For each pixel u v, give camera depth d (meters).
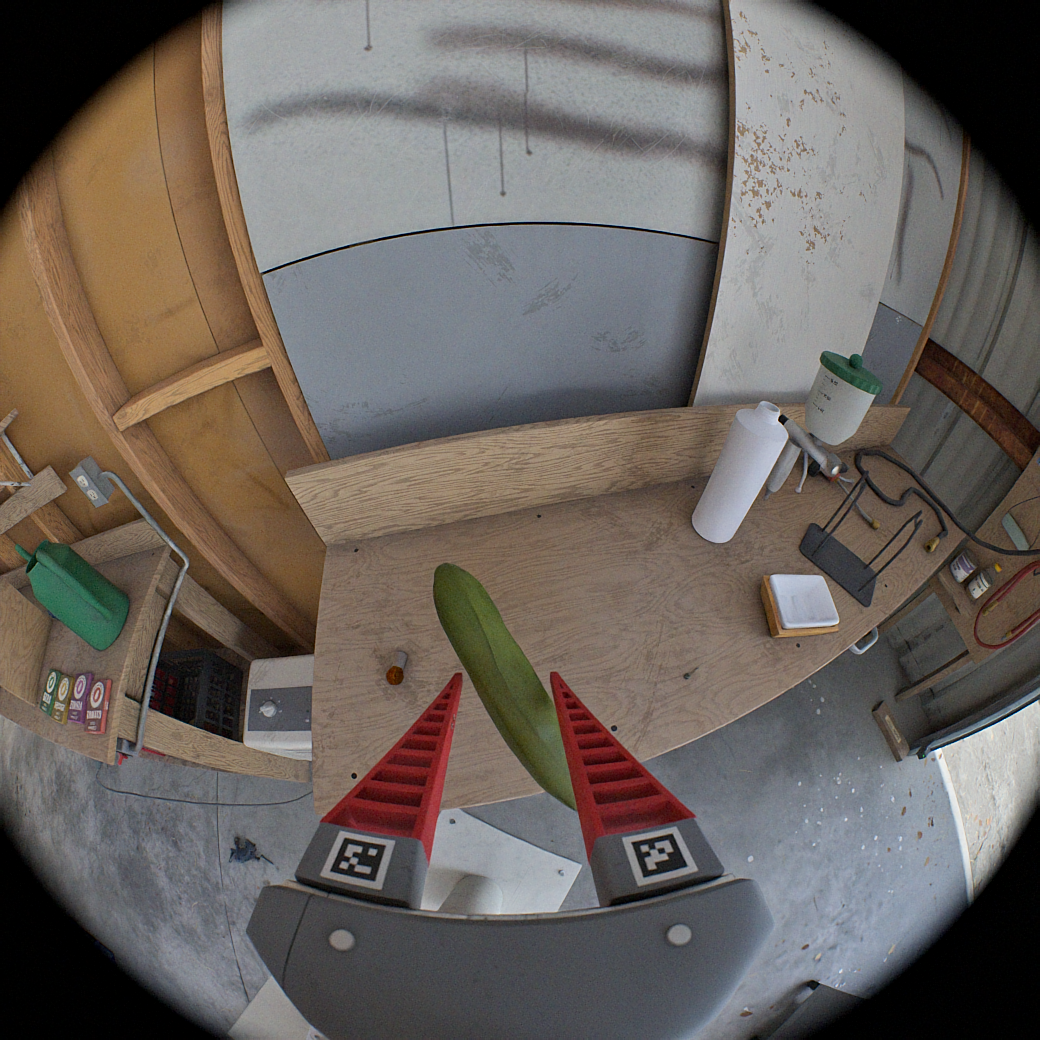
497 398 0.579
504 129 0.268
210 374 0.411
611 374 0.586
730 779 0.885
